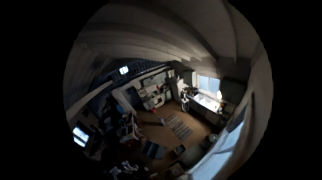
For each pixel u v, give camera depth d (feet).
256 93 1.036
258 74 1.024
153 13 1.280
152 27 2.738
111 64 12.655
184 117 9.704
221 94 5.254
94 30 1.107
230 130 3.022
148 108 12.539
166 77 13.192
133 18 1.741
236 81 3.565
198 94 9.534
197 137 6.202
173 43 4.191
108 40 2.900
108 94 9.644
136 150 5.838
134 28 2.459
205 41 3.145
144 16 1.732
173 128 8.417
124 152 5.333
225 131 3.487
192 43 4.097
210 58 5.545
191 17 1.583
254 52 1.191
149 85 11.675
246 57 2.132
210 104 7.009
